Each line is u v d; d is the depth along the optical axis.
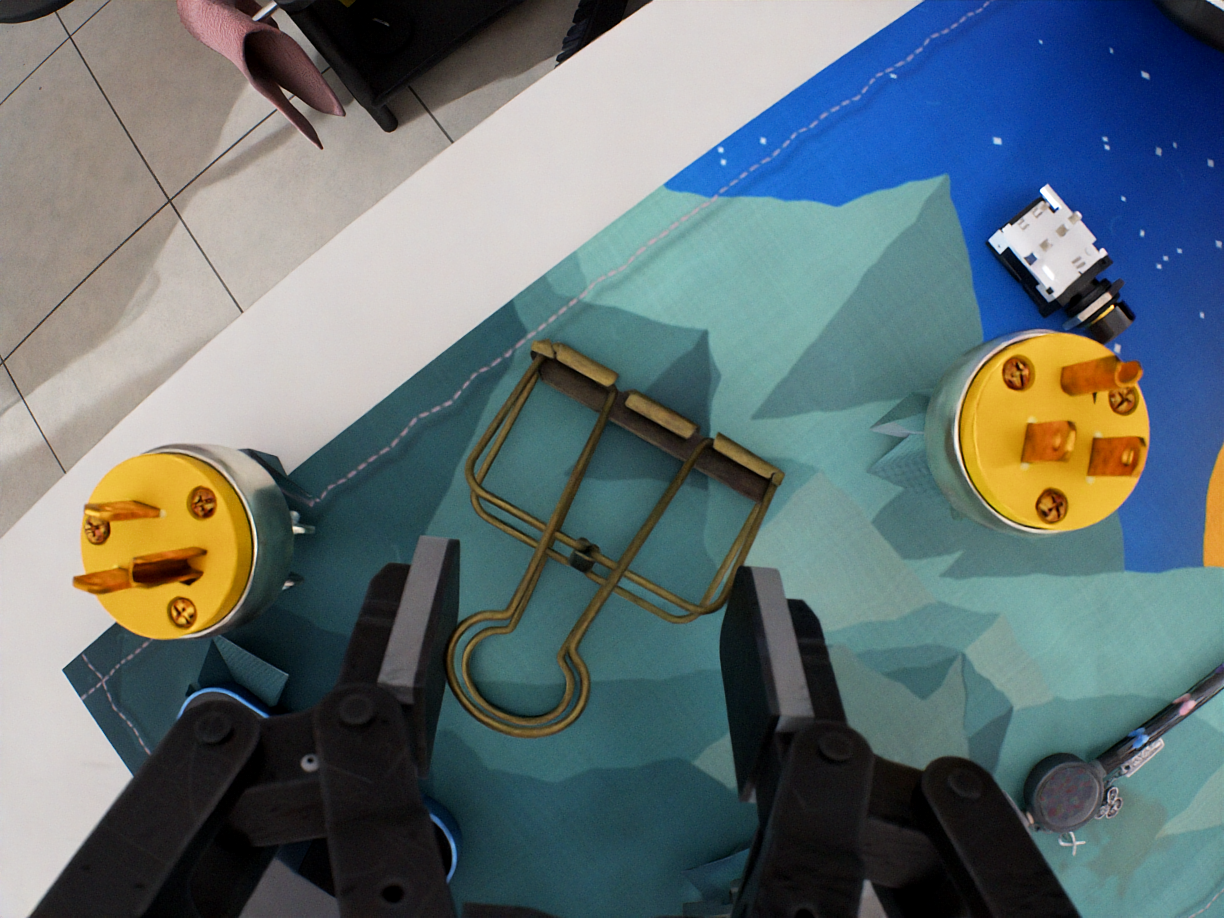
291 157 0.990
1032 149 0.177
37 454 1.004
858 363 0.178
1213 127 0.175
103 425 0.999
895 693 0.178
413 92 0.985
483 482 0.181
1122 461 0.125
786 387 0.179
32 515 0.187
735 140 0.179
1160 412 0.176
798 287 0.179
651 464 0.180
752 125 0.179
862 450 0.177
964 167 0.178
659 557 0.180
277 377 0.184
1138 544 0.176
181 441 0.185
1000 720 0.177
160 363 0.996
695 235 0.180
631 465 0.180
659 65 0.181
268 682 0.174
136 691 0.184
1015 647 0.177
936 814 0.107
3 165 1.008
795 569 0.179
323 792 0.098
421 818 0.093
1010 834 0.104
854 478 0.177
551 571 0.180
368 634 0.129
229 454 0.155
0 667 0.187
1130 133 0.176
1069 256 0.165
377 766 0.103
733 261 0.179
